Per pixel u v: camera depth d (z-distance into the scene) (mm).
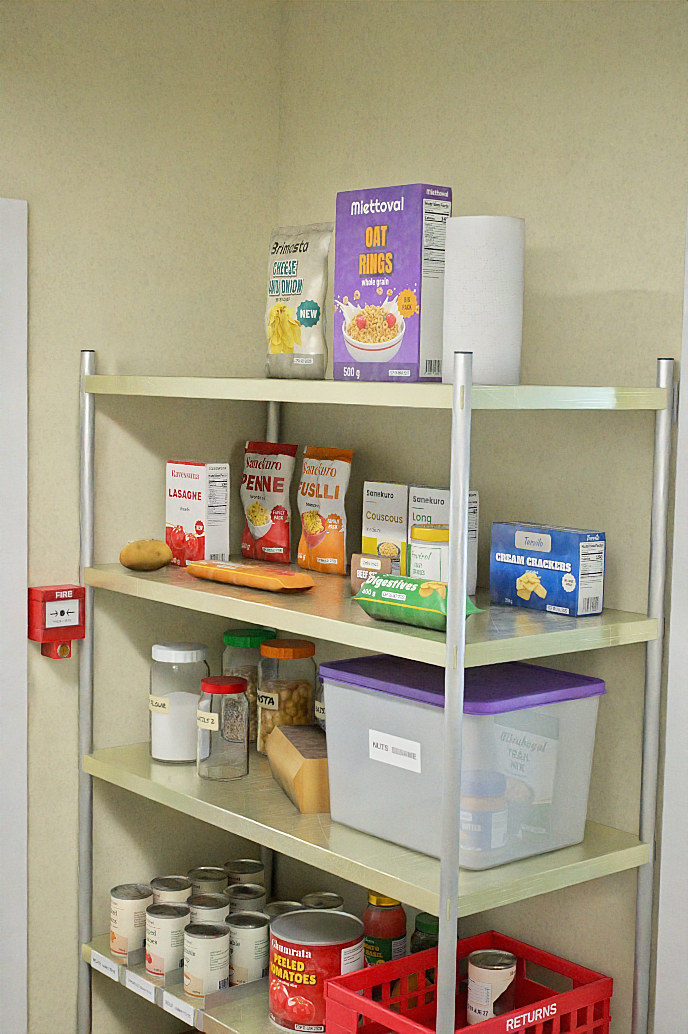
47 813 2793
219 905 2727
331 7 2855
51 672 2774
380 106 2763
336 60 2851
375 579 2214
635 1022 2358
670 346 2293
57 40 2677
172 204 2853
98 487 2804
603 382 2395
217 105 2898
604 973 2448
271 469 2857
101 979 2897
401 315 2304
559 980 2523
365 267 2356
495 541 2417
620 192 2352
